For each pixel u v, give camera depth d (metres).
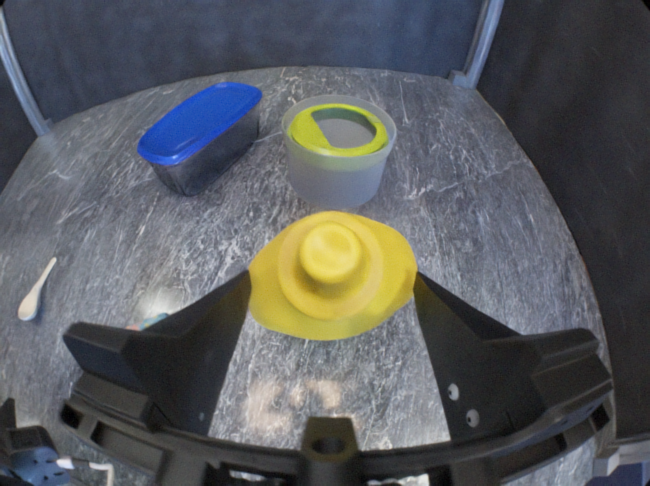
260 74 0.597
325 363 0.273
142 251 0.331
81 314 0.274
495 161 0.461
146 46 0.483
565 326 0.289
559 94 0.346
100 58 0.457
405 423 0.239
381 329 0.294
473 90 0.633
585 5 0.167
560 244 0.366
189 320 0.081
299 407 0.248
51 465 0.069
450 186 0.412
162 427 0.054
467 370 0.075
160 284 0.308
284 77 0.586
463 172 0.433
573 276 0.333
